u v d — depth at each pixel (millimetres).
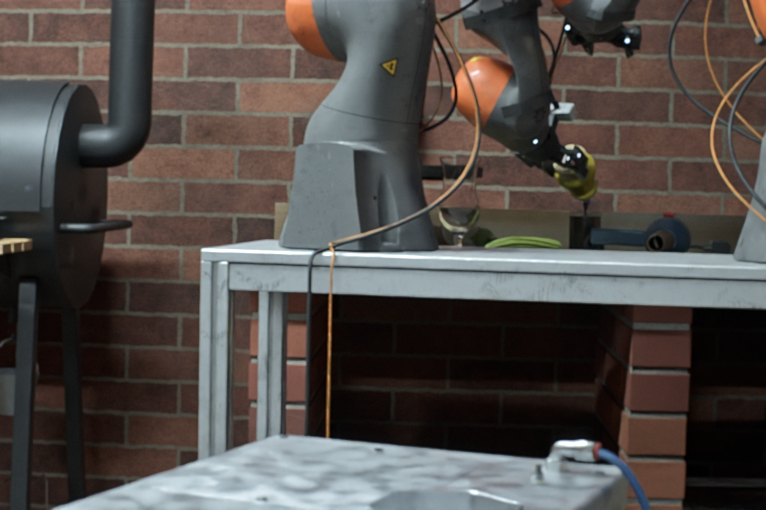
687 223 3157
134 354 3234
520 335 3204
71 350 2995
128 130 2770
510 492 748
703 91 3170
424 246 2034
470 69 2465
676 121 3175
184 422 3236
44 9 3210
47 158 2607
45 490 3253
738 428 3197
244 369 3227
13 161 2599
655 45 3170
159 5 3202
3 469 3254
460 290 1894
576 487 764
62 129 2646
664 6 3166
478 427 3215
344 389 3221
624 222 3161
